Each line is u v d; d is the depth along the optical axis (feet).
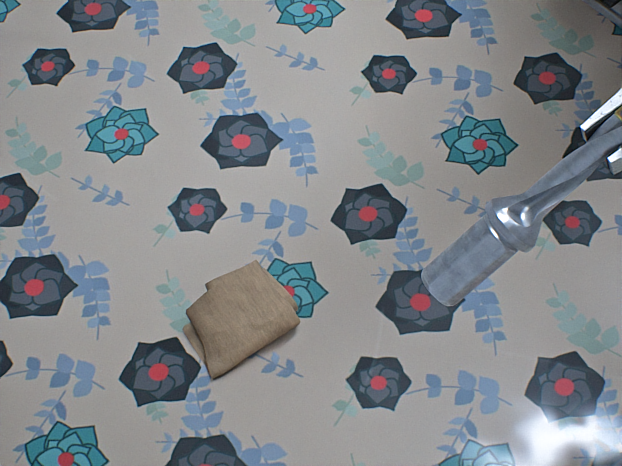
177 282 3.827
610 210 3.931
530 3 4.420
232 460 3.505
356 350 3.685
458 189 3.988
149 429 3.562
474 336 3.700
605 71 4.242
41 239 3.925
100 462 3.509
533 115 4.144
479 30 4.354
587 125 2.627
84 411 3.597
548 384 3.607
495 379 3.621
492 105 4.171
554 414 3.555
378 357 3.671
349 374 3.643
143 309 3.778
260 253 3.877
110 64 4.312
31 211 3.984
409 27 4.369
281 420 3.569
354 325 3.731
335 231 3.914
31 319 3.768
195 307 3.669
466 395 3.596
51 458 3.518
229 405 3.598
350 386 3.622
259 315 3.627
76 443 3.542
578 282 3.791
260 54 4.317
